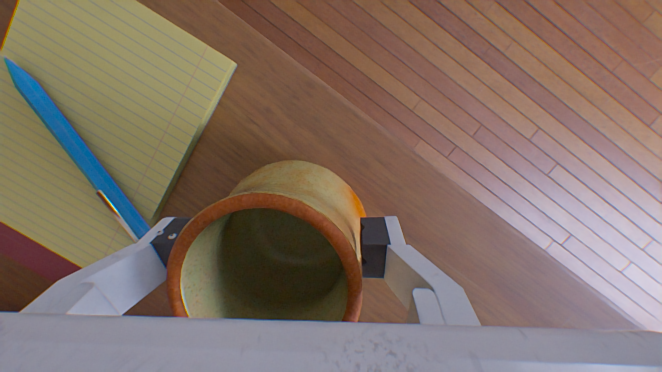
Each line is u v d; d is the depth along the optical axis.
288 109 0.150
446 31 0.819
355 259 0.075
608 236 0.892
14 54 0.145
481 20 0.807
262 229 0.153
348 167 0.154
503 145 0.862
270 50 0.146
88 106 0.148
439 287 0.062
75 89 0.146
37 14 0.141
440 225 0.157
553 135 0.849
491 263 0.159
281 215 0.152
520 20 0.802
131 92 0.145
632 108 0.826
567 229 0.895
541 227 0.898
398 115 0.862
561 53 0.811
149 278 0.087
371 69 0.844
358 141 0.151
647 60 0.803
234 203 0.073
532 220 0.896
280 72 0.148
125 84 0.145
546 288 0.160
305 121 0.151
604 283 0.918
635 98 0.821
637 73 0.810
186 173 0.159
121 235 0.159
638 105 0.824
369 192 0.156
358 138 0.151
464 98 0.844
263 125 0.153
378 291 0.165
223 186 0.159
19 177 0.156
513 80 0.829
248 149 0.155
